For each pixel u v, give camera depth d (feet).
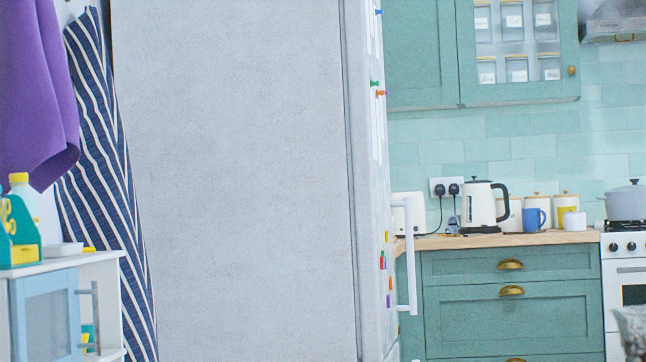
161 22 11.930
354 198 11.752
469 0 19.291
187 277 11.902
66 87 9.254
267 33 11.824
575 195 19.792
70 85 9.292
